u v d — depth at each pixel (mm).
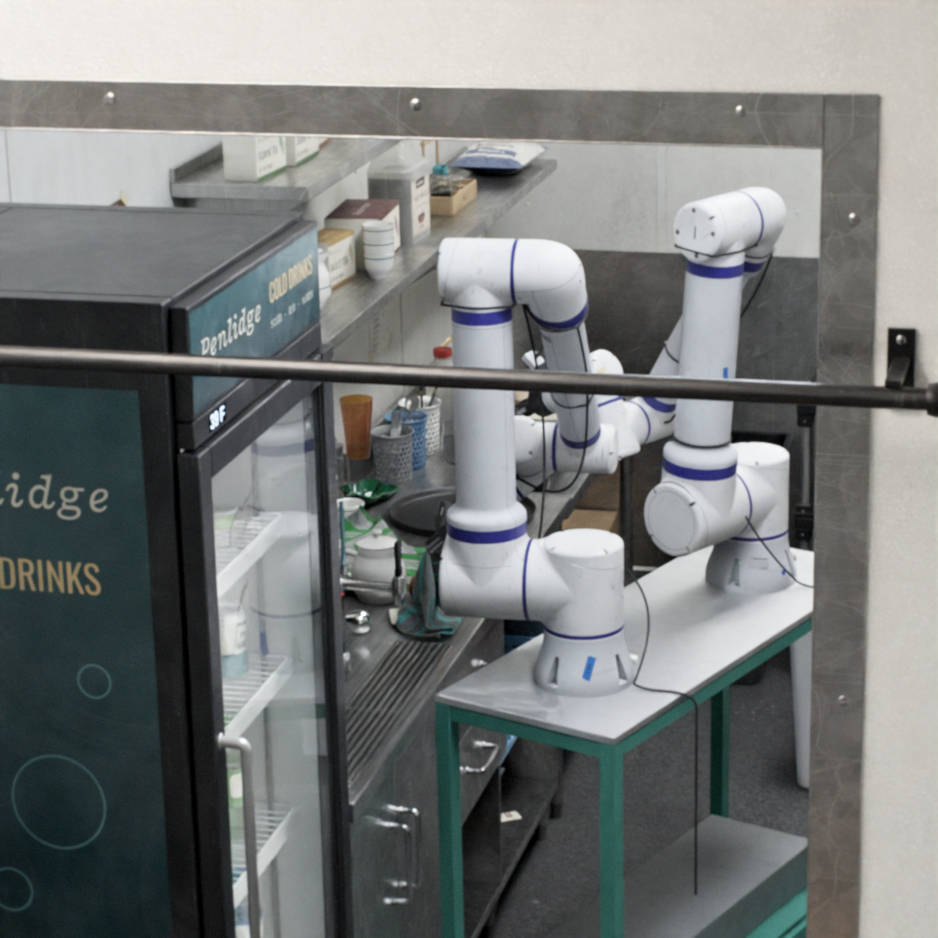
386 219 6140
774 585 5609
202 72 2320
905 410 2250
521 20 2233
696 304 5300
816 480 2285
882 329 2234
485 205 6979
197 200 5437
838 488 2282
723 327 5307
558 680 5078
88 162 4940
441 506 5503
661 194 7761
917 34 2153
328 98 2294
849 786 2363
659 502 5462
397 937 5135
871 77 2173
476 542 5037
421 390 6775
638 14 2206
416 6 2253
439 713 5108
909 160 2185
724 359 5335
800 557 5822
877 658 2323
